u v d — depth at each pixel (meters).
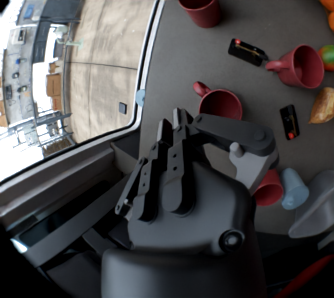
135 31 1.018
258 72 0.251
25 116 1.207
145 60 0.588
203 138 0.092
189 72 0.320
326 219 0.127
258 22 0.212
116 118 1.401
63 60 1.478
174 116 0.124
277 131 0.263
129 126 0.680
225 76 0.287
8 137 0.806
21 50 0.687
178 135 0.094
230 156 0.060
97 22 1.202
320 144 0.204
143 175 0.082
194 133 0.091
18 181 0.127
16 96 0.902
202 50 0.291
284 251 0.277
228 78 0.286
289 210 0.276
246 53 0.242
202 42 0.285
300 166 0.245
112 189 0.347
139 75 0.613
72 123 2.151
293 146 0.248
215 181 0.050
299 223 0.161
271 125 0.267
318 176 0.203
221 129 0.067
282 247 0.305
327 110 0.152
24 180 0.154
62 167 0.324
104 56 1.263
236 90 0.285
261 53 0.227
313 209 0.139
